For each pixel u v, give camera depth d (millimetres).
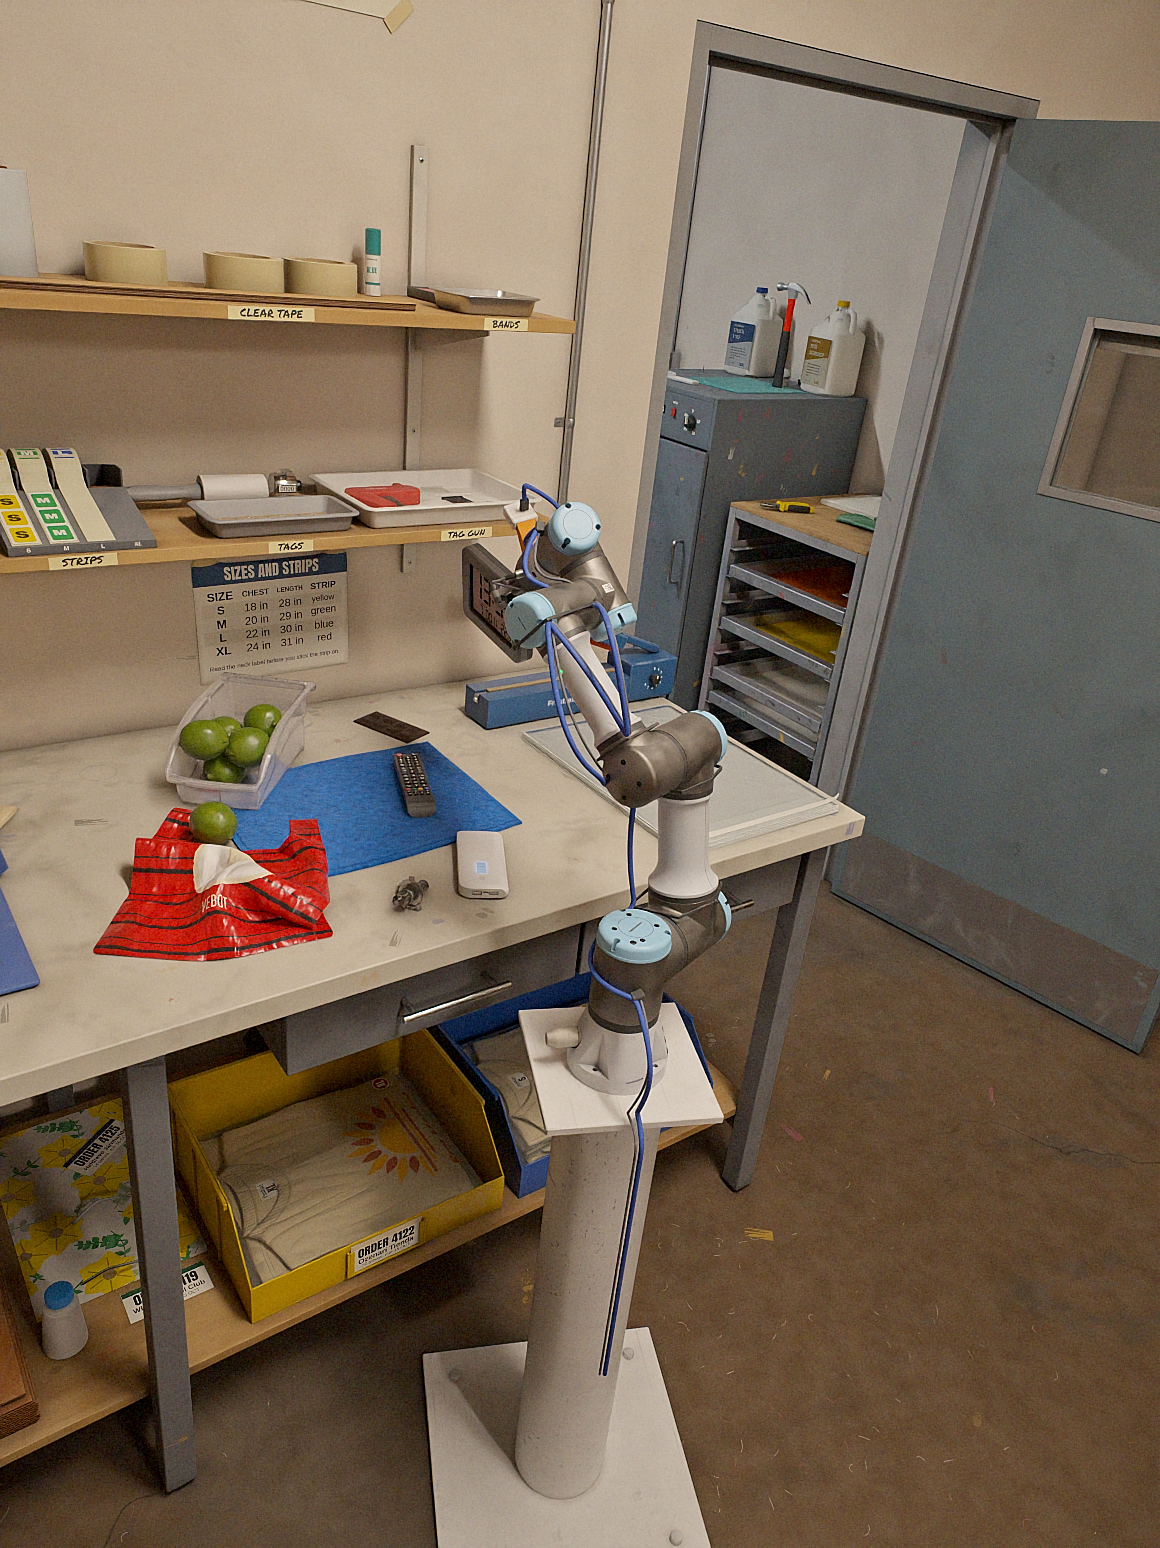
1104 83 2648
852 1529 1754
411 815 1758
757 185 4121
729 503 3714
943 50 2337
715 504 3681
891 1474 1837
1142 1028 2846
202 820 1602
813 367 3837
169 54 1570
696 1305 2080
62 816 1671
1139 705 2647
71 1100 2091
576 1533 1694
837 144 3806
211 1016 1312
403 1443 1800
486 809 1811
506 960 1622
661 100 2021
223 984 1362
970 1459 1874
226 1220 1752
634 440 2302
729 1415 1897
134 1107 1353
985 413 2726
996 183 2633
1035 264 2563
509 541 2231
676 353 4596
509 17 1810
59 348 1642
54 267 1597
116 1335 1701
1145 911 2763
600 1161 1422
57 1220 1871
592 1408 1650
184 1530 1658
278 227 1742
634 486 2353
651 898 1425
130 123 1577
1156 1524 1813
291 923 1480
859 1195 2359
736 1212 2284
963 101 2428
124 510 1595
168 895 1508
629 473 2331
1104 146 2409
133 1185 1434
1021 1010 2998
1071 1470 1877
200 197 1664
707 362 4496
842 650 3353
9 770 1778
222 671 1996
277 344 1814
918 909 3222
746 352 4081
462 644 2271
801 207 3976
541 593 1285
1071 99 2608
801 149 3931
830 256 3912
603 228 2060
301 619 2041
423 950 1464
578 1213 1470
